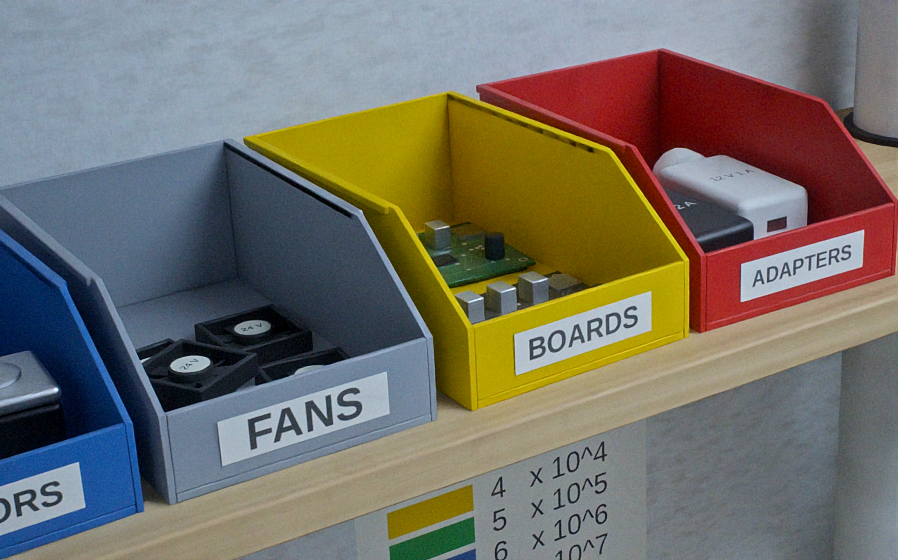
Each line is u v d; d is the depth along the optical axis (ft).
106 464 1.992
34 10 2.517
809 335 2.479
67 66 2.571
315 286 2.455
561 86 2.946
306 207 2.415
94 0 2.563
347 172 2.762
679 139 3.039
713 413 3.568
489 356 2.243
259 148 2.600
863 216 2.555
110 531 2.001
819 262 2.535
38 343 2.216
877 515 3.559
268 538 2.065
